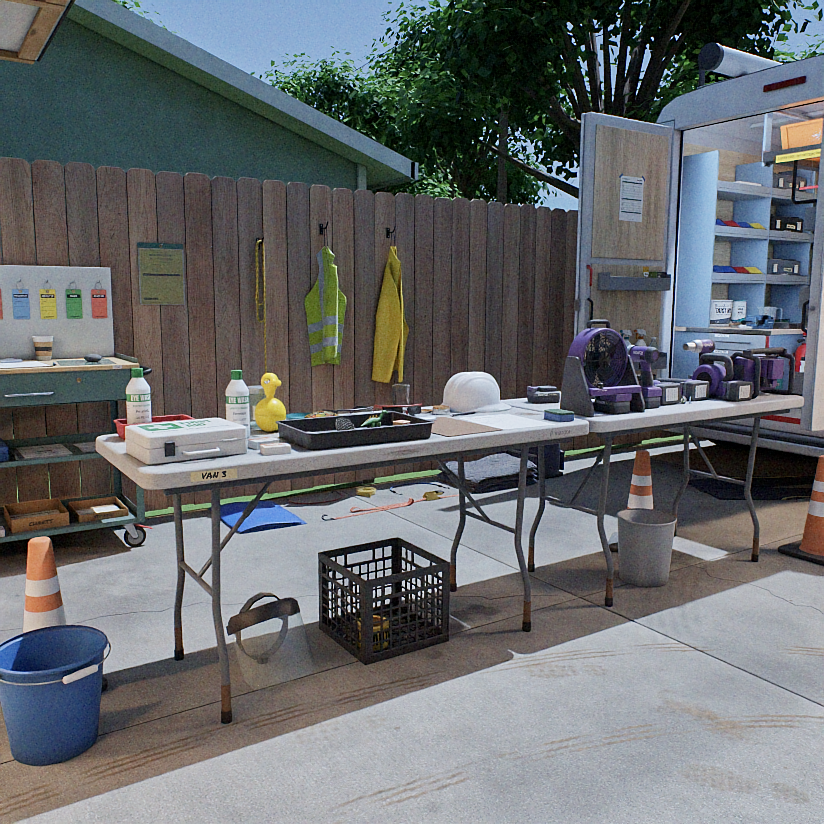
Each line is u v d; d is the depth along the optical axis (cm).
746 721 213.8
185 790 182.7
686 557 349.5
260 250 425.6
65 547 359.0
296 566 335.2
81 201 373.3
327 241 441.0
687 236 545.6
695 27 1193.4
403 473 495.2
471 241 503.4
